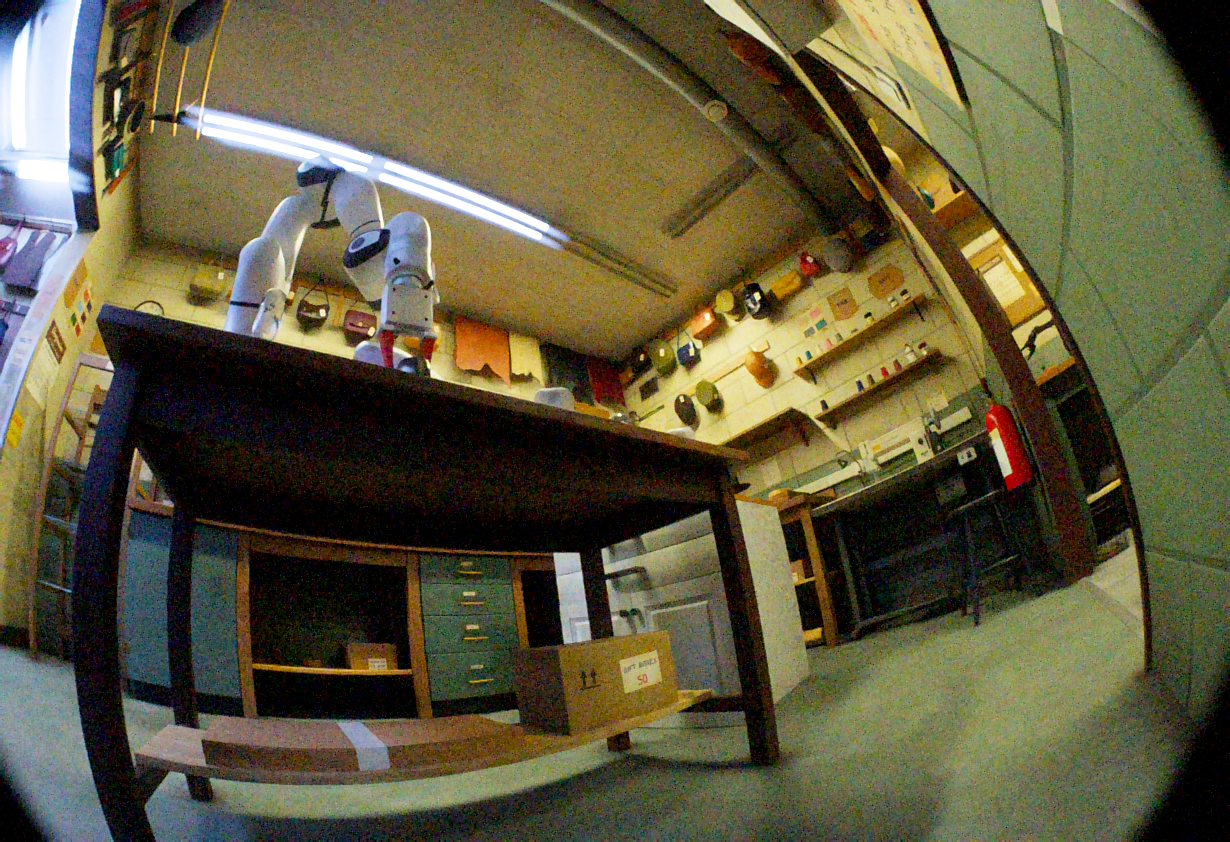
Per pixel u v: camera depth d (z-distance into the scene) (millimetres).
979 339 1493
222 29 950
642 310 3870
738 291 3536
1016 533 1098
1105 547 803
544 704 773
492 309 3575
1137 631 262
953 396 2047
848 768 557
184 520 640
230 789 475
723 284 3657
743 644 862
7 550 519
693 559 1366
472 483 907
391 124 1925
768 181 2652
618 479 823
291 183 2043
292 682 1692
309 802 555
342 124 1819
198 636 1127
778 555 1643
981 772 306
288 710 1455
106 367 1240
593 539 1349
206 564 1286
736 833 458
